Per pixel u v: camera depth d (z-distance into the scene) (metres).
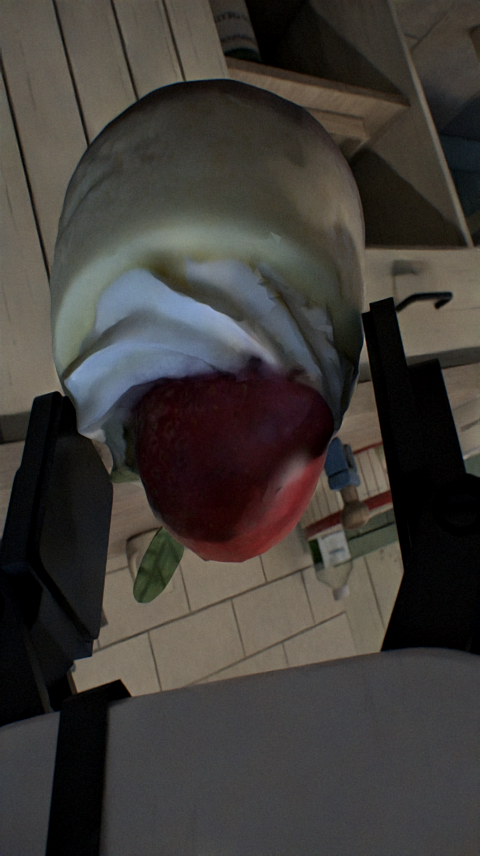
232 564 1.479
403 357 0.141
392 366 0.141
